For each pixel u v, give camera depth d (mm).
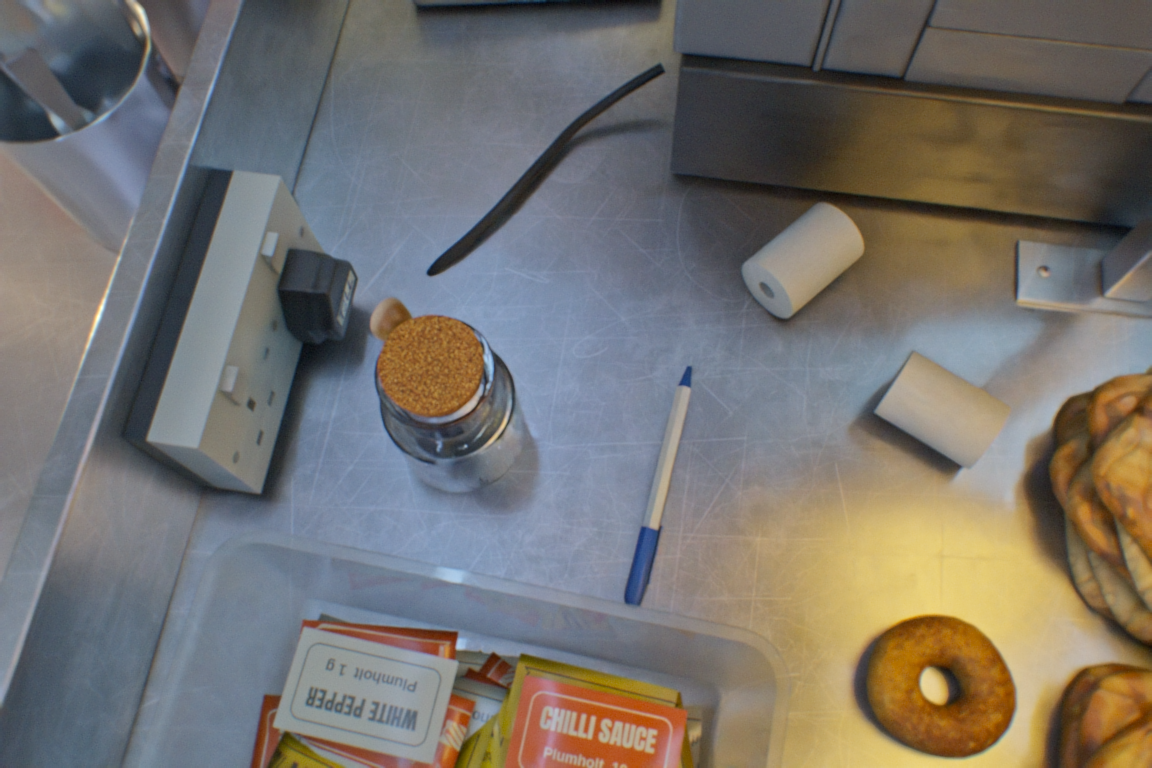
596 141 620
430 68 644
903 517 530
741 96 524
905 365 518
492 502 539
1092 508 489
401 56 648
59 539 417
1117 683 461
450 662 455
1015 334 566
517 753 438
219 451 475
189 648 516
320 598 523
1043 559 520
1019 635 507
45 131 579
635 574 513
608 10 657
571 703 443
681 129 559
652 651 509
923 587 517
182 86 497
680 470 543
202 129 491
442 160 618
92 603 449
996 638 507
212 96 496
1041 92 497
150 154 529
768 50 499
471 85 638
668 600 518
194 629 519
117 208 548
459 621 517
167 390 462
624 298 581
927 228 592
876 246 589
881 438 546
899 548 524
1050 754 487
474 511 538
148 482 485
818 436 548
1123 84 483
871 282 580
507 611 518
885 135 536
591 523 534
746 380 561
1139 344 562
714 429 551
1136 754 439
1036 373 557
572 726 439
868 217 596
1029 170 545
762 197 603
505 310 580
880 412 529
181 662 513
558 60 643
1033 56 474
